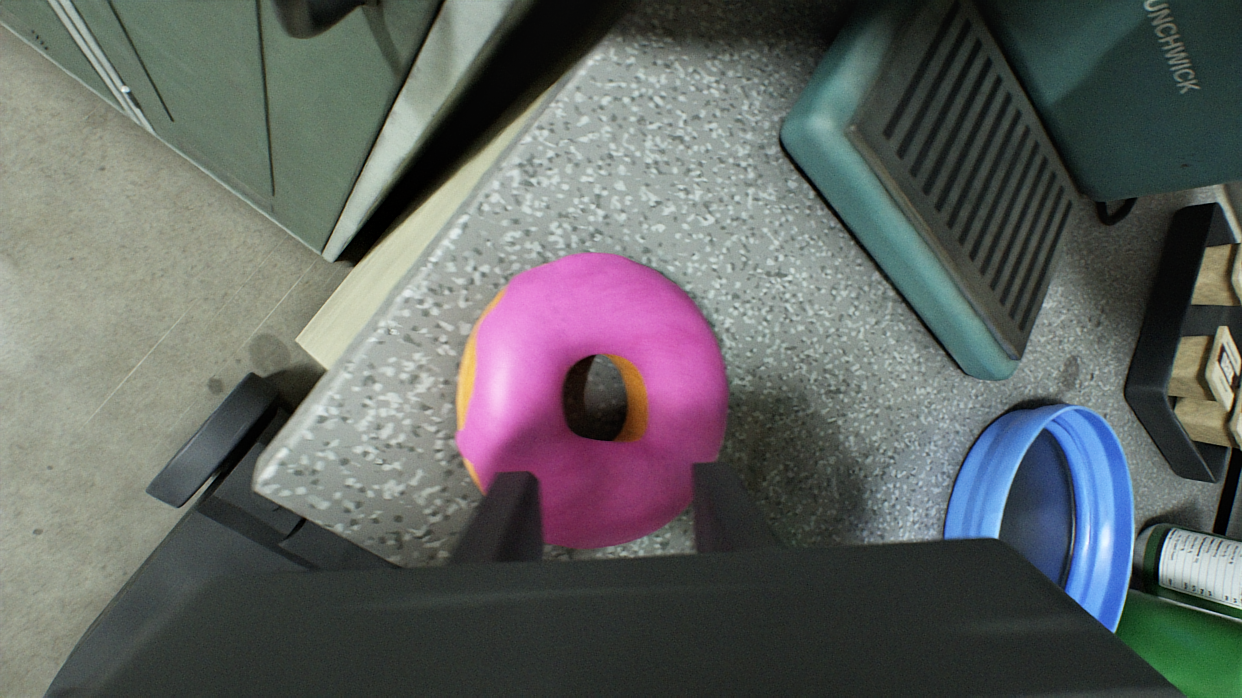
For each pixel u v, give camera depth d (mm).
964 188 288
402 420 197
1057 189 334
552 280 187
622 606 58
